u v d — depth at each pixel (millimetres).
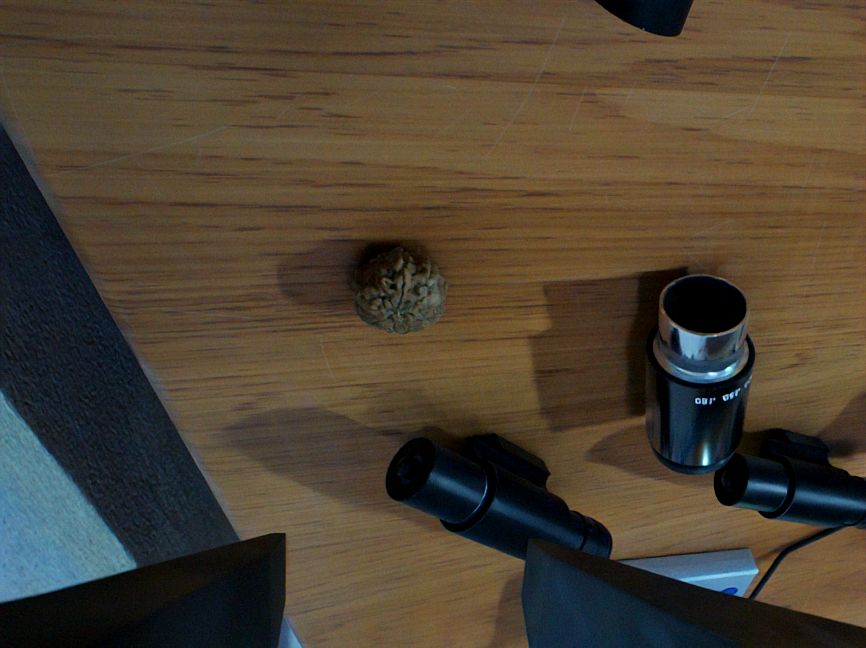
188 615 64
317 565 344
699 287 278
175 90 183
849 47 230
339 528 329
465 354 276
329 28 183
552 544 108
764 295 301
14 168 315
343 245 228
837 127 251
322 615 377
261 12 177
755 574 457
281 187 209
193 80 183
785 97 236
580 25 201
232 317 235
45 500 300
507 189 231
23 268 311
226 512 302
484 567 389
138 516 385
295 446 284
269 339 245
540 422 317
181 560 77
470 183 225
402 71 196
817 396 365
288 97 192
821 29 223
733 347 267
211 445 271
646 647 76
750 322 310
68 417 329
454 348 272
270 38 181
